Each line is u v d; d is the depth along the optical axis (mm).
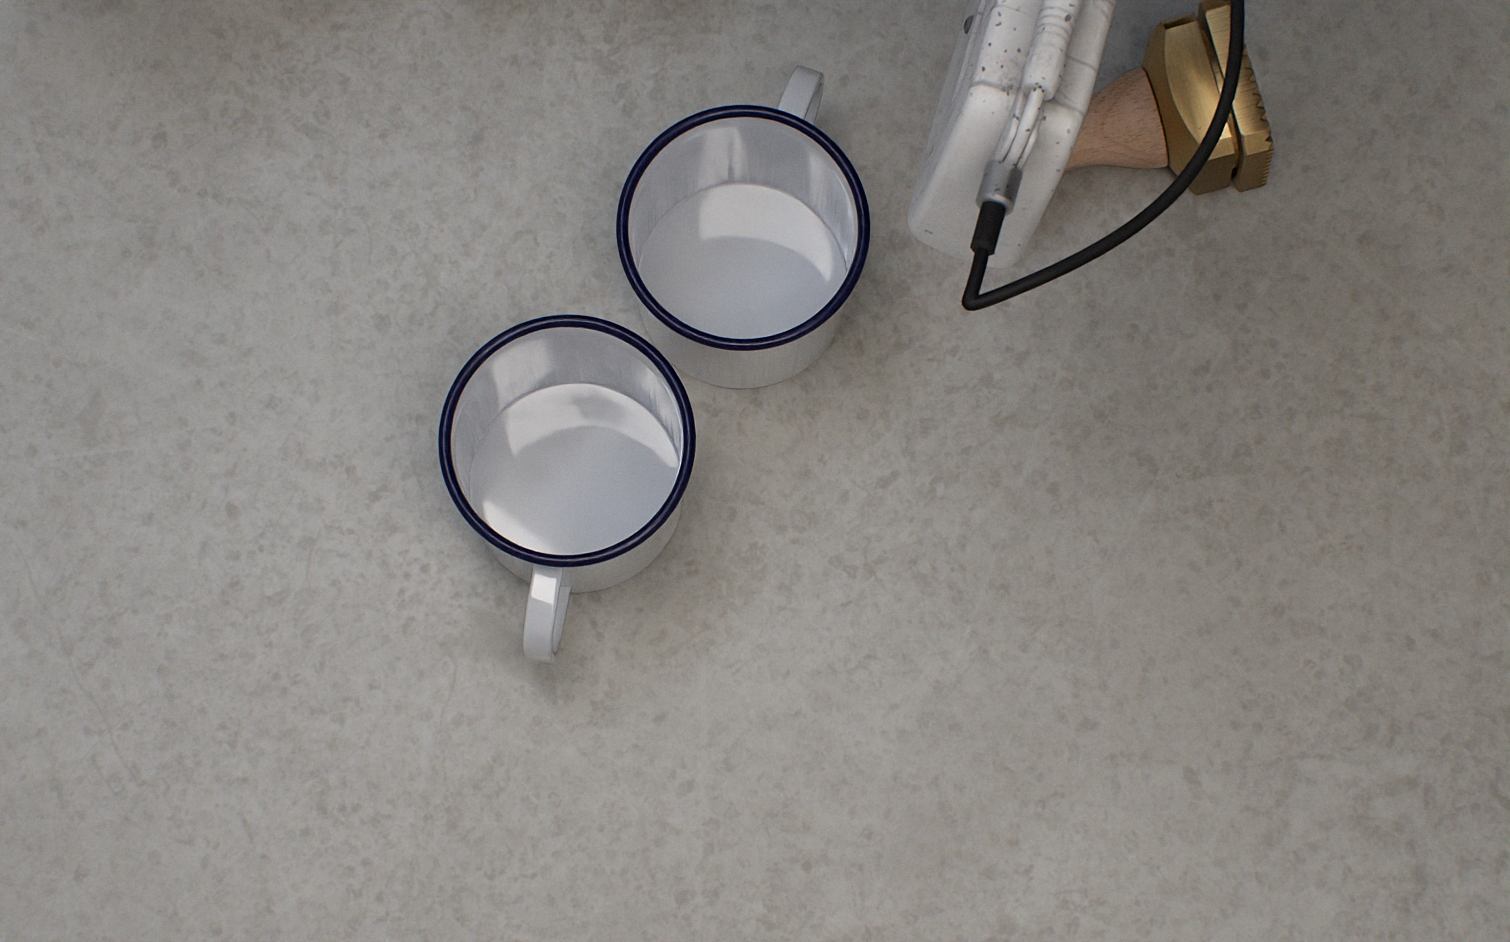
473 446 1258
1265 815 1241
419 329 1279
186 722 1248
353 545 1262
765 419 1272
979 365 1276
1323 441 1270
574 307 1281
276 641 1254
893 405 1273
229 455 1269
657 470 1267
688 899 1234
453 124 1296
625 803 1242
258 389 1274
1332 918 1233
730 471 1268
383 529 1263
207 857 1238
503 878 1236
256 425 1271
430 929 1232
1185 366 1276
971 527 1263
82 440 1270
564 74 1300
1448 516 1264
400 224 1288
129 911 1233
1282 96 1298
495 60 1301
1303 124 1296
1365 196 1290
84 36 1303
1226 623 1256
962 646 1254
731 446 1270
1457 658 1253
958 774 1244
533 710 1249
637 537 1183
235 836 1239
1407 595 1258
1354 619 1256
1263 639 1254
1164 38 1245
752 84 1299
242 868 1237
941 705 1249
